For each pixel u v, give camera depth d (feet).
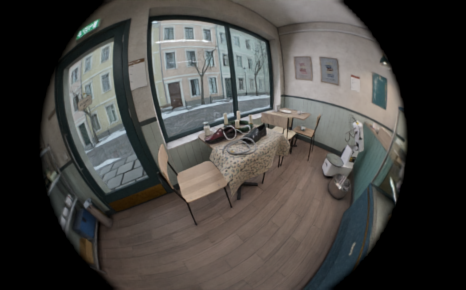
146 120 2.713
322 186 3.071
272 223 2.512
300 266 0.824
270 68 6.005
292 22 2.833
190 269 1.301
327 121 4.633
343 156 2.835
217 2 1.814
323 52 2.786
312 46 3.149
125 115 2.237
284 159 5.318
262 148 2.333
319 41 2.502
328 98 4.053
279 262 1.242
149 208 3.193
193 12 1.967
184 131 4.343
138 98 2.342
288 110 5.753
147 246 1.680
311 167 4.280
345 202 1.792
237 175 1.984
